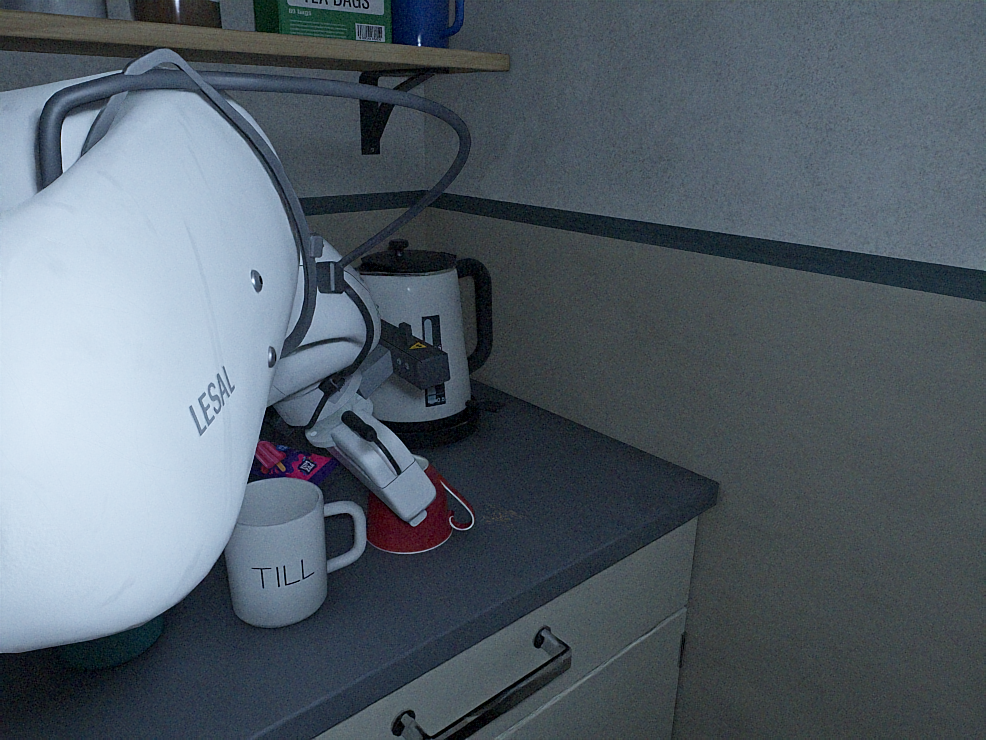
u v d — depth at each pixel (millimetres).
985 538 629
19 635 124
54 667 532
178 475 131
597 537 708
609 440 921
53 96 174
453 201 1082
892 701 724
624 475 832
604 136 848
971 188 584
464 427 911
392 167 1080
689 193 779
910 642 698
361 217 1067
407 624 583
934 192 604
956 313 610
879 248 646
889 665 719
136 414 123
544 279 971
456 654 591
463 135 286
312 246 228
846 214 661
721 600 859
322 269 397
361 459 560
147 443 124
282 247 222
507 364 1066
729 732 892
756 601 822
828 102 653
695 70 744
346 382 588
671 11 751
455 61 869
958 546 647
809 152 674
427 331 862
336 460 808
